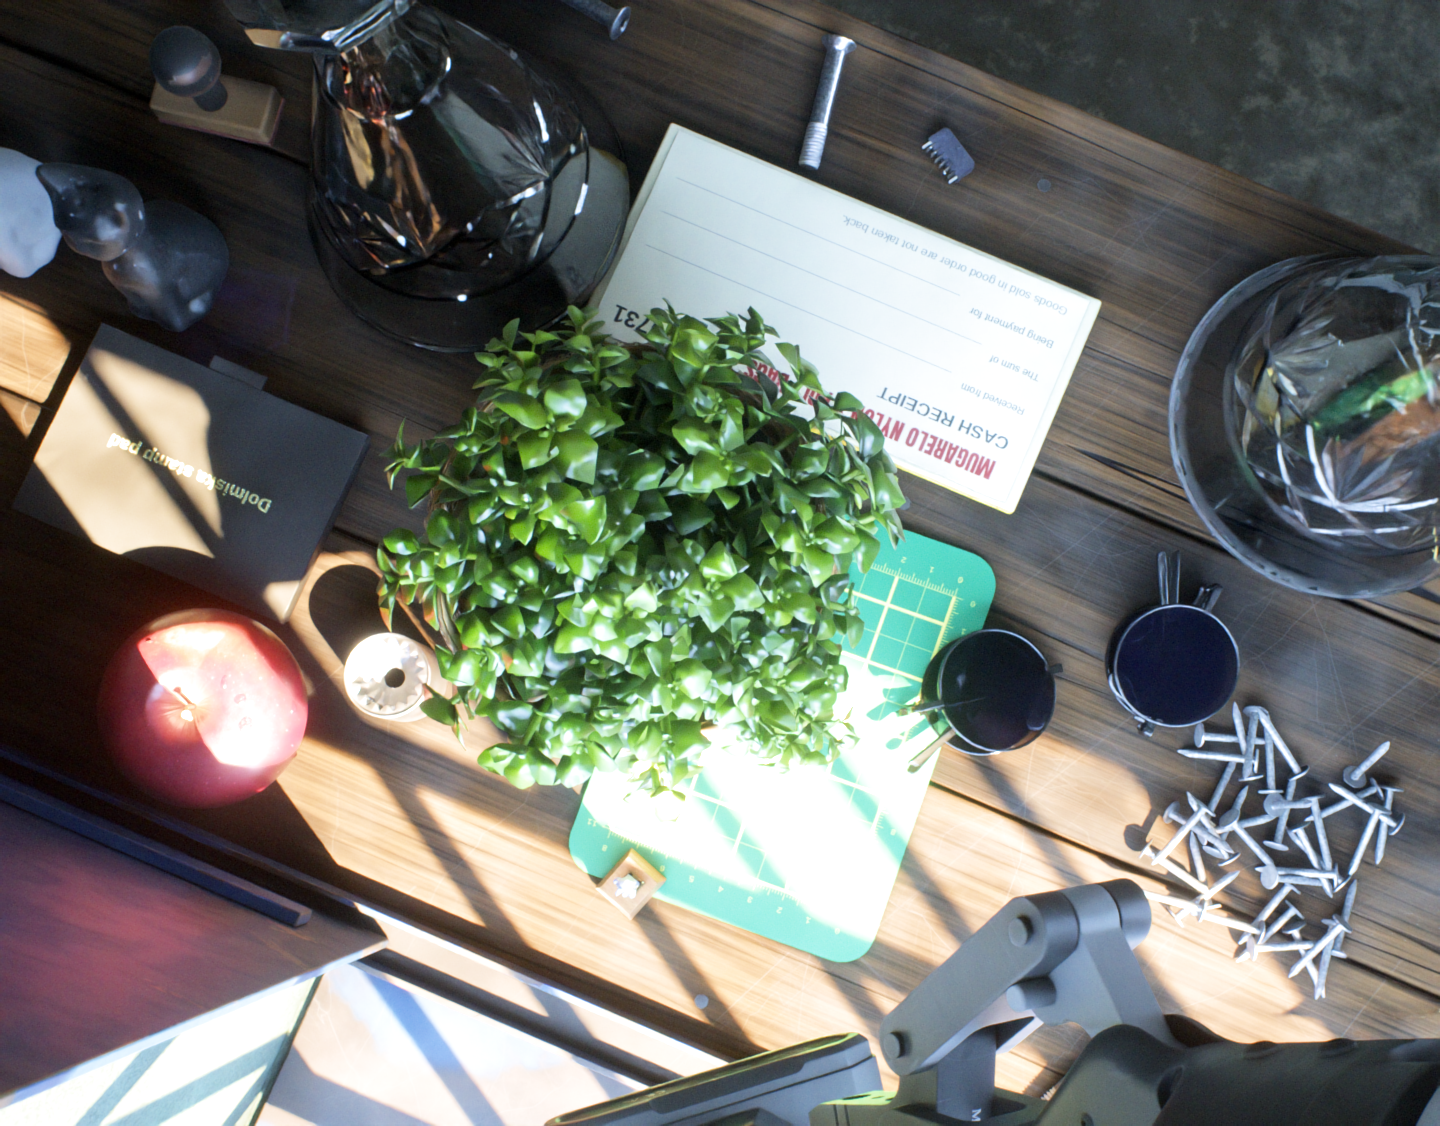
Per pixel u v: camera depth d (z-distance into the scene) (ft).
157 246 2.431
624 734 2.148
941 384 2.592
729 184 2.620
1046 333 2.603
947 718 2.467
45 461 2.541
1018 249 2.652
